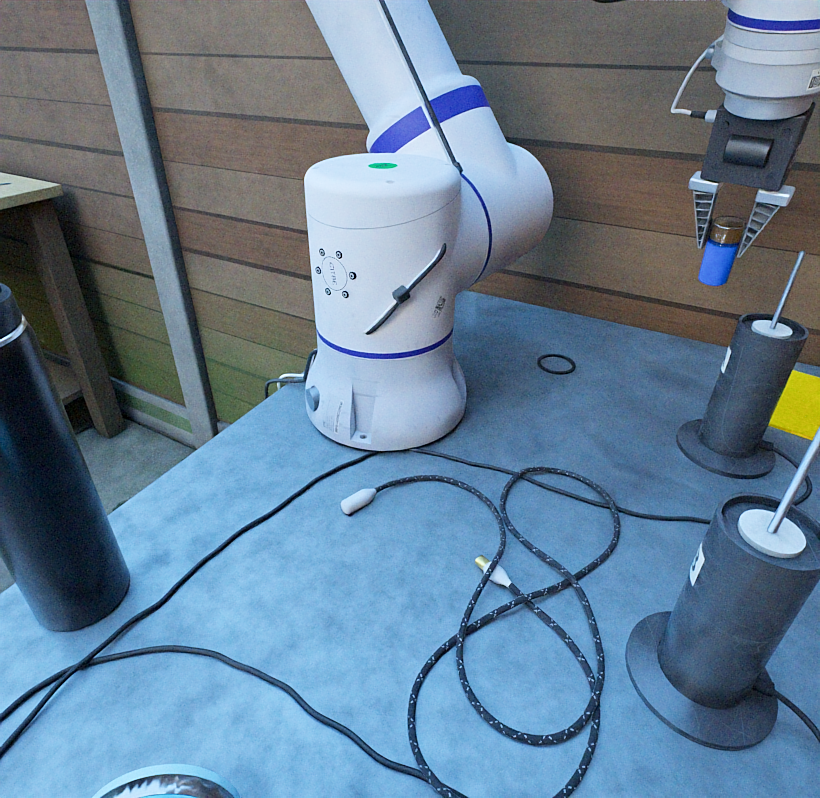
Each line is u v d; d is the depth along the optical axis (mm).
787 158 514
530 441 641
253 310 1421
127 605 458
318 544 513
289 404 704
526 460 613
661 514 544
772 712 379
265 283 1353
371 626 442
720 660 351
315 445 635
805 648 425
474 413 688
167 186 1366
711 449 607
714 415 595
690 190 815
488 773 354
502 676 407
